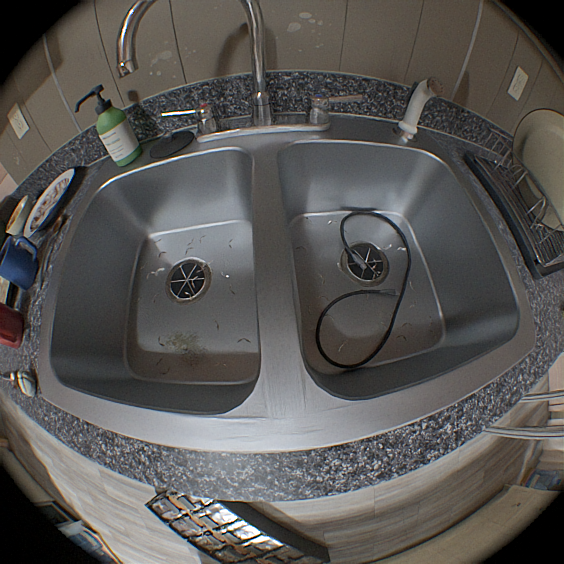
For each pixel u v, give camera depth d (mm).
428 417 151
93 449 113
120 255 373
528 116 142
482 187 304
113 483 544
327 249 444
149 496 571
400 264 432
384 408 156
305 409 158
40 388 125
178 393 234
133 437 132
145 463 122
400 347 358
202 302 392
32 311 177
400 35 184
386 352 355
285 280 208
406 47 208
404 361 318
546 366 148
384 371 272
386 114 371
